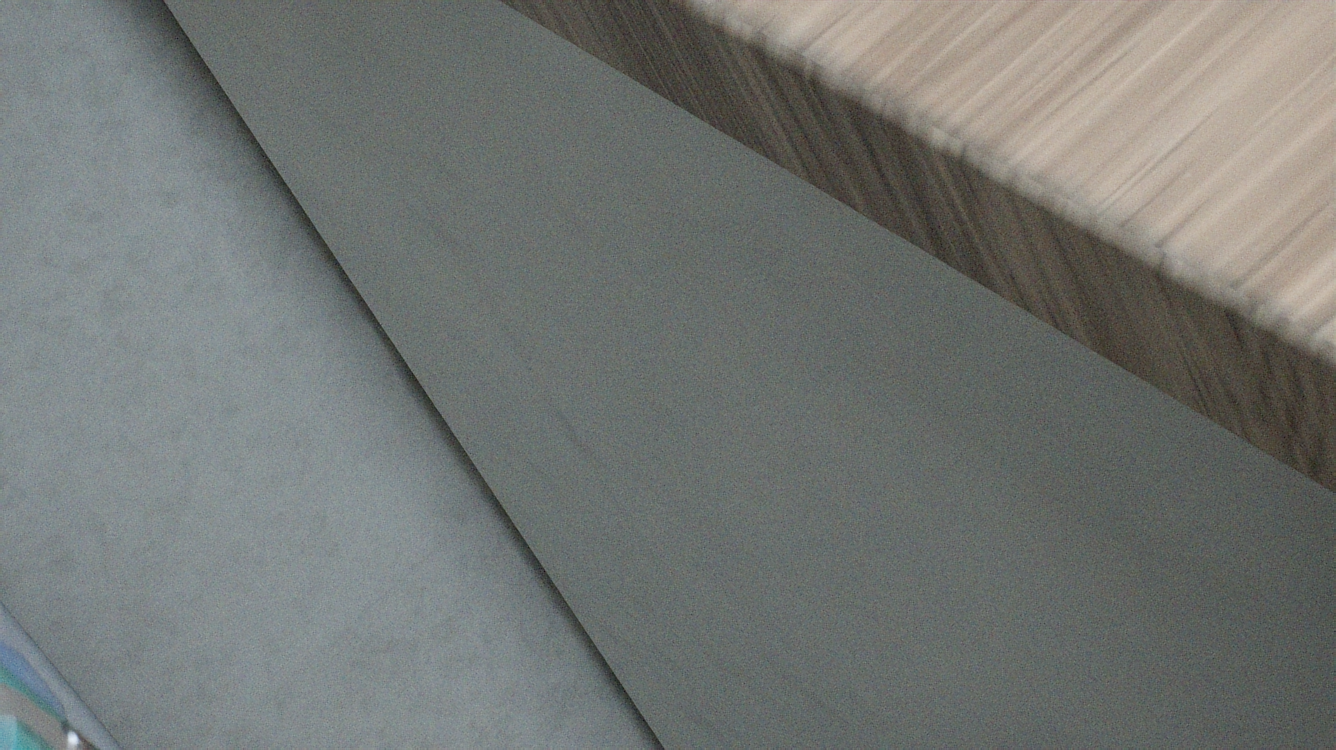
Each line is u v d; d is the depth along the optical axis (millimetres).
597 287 594
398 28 579
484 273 658
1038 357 436
